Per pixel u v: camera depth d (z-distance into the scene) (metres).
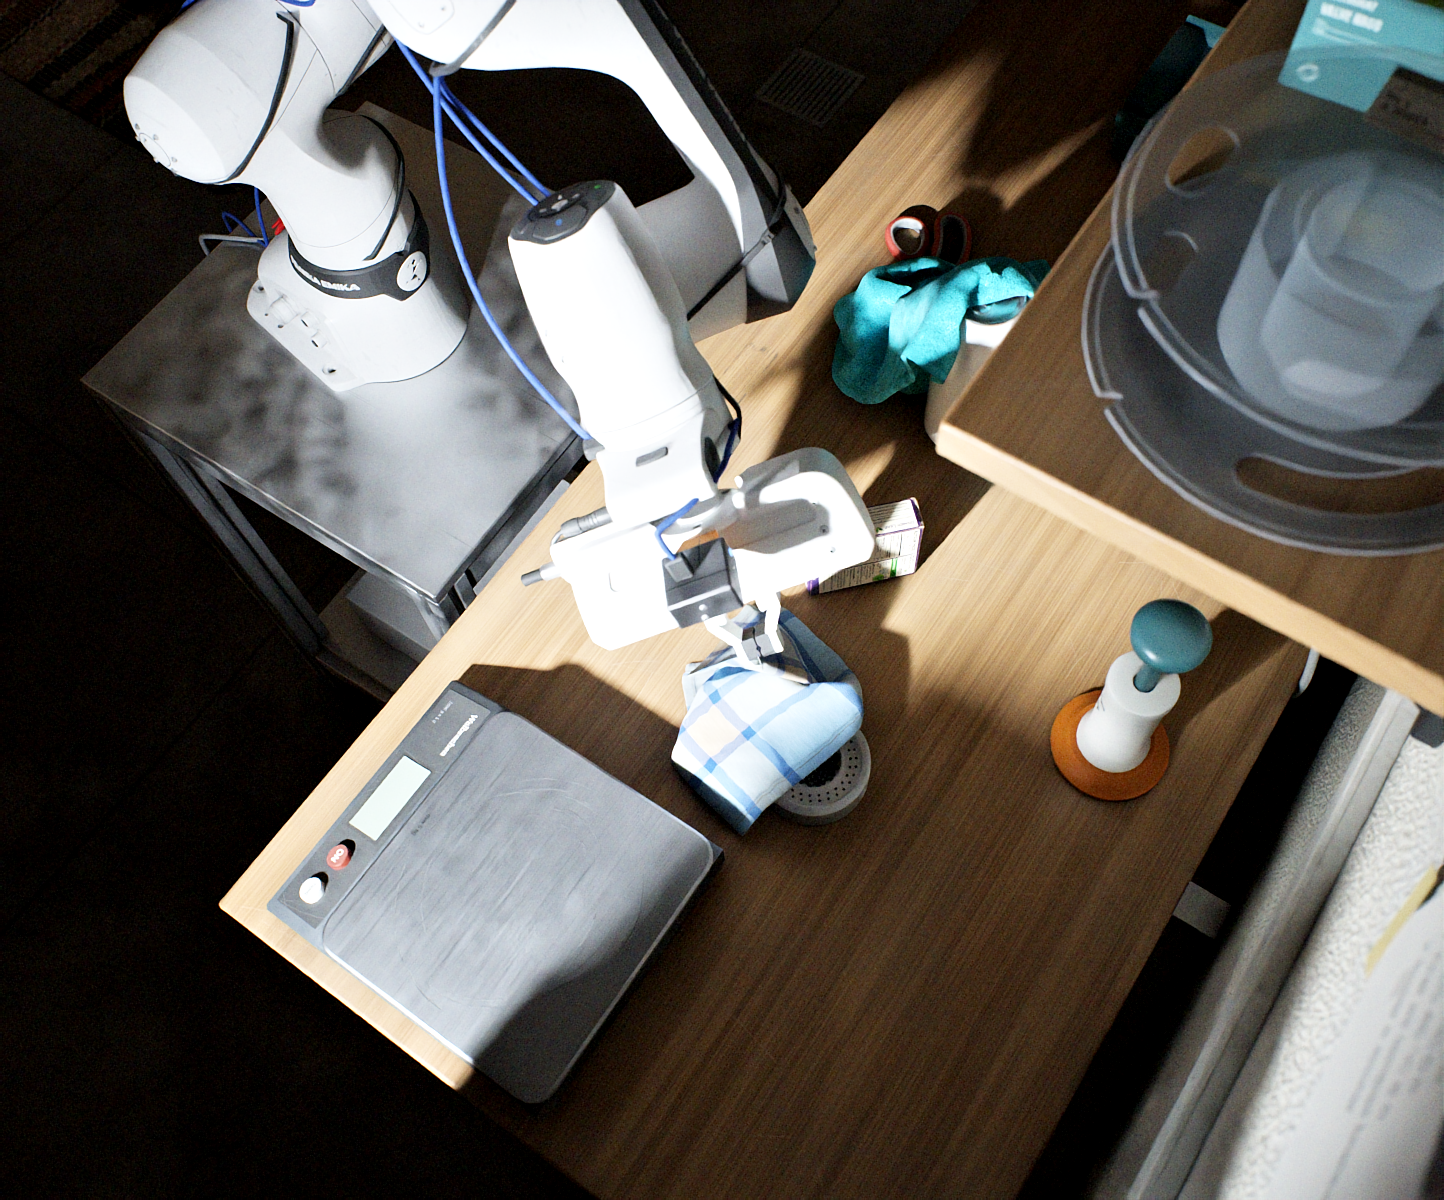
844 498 0.847
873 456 1.101
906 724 0.995
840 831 0.961
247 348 1.317
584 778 0.941
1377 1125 0.411
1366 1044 0.466
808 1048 0.895
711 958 0.925
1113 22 1.310
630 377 0.800
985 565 1.051
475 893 0.908
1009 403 0.556
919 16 2.535
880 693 1.007
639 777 0.987
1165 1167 0.640
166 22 2.631
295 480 1.245
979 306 0.963
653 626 0.897
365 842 0.946
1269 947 0.682
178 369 1.310
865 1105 0.877
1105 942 0.916
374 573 1.248
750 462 1.105
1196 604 1.026
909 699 1.004
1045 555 1.052
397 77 2.536
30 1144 1.706
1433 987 0.434
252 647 2.008
